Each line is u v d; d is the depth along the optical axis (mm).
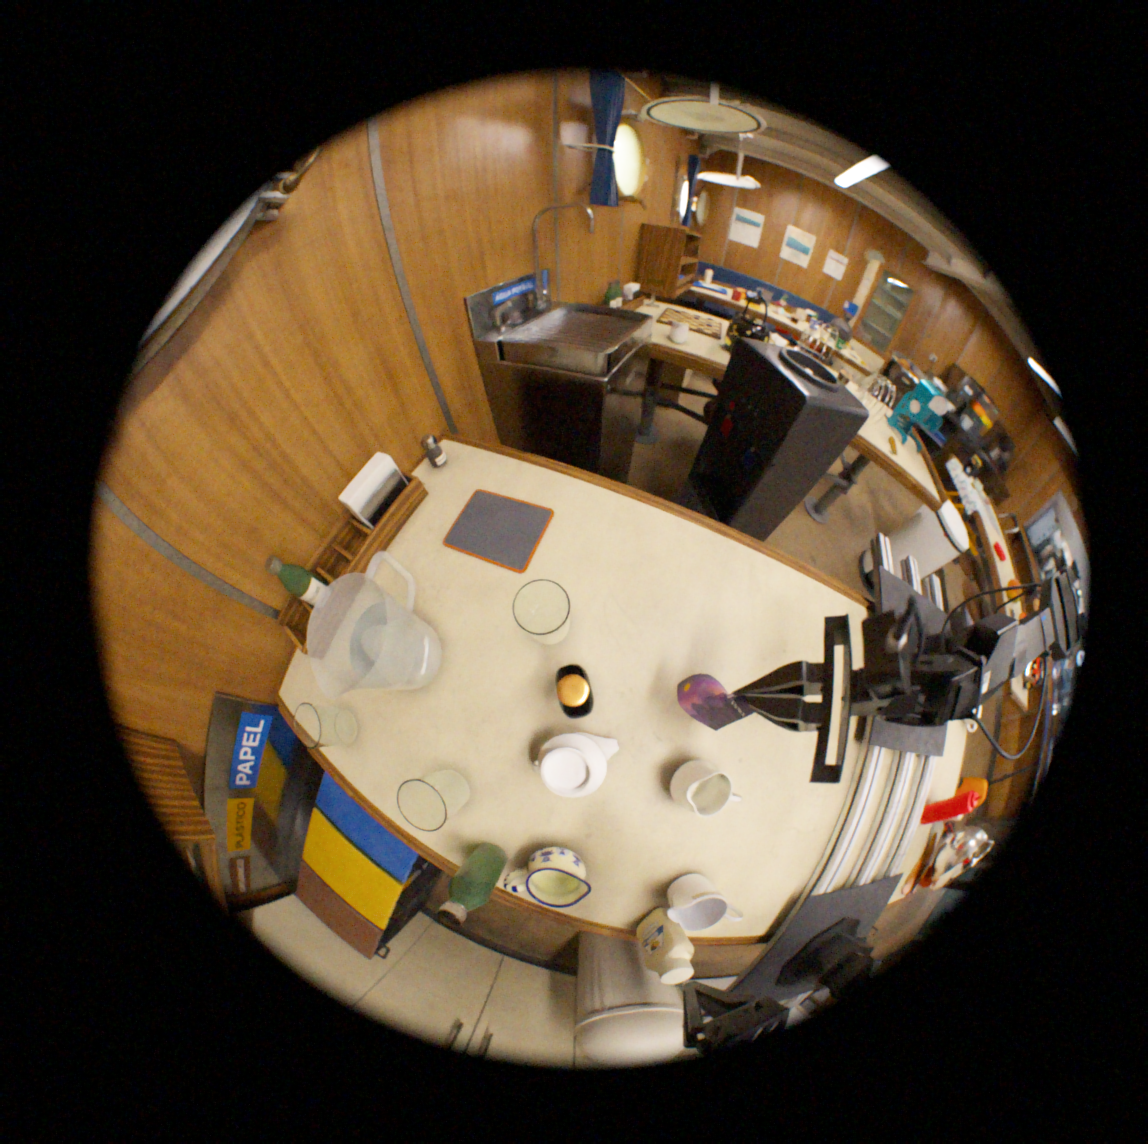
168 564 109
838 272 1162
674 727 374
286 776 348
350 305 249
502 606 450
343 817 381
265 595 320
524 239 450
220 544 209
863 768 295
